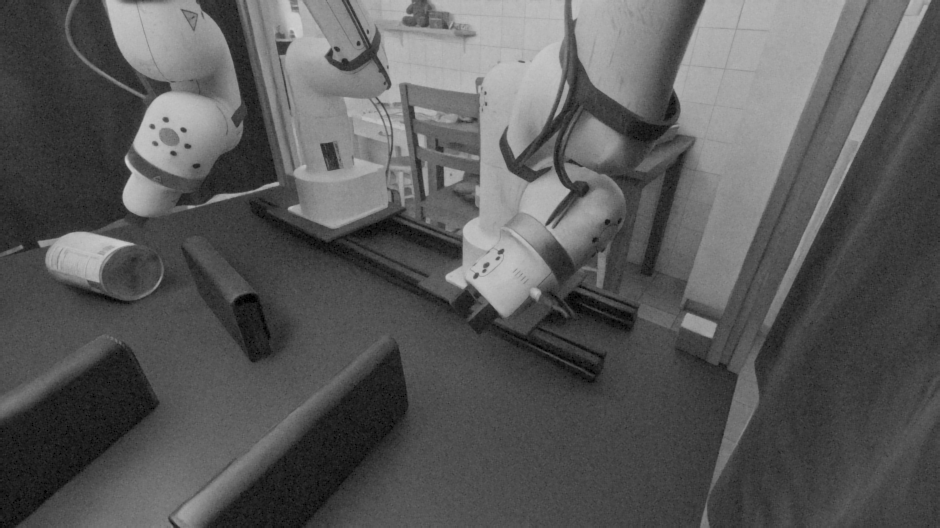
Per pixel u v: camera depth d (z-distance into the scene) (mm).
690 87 1886
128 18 414
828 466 213
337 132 678
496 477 372
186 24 441
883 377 186
